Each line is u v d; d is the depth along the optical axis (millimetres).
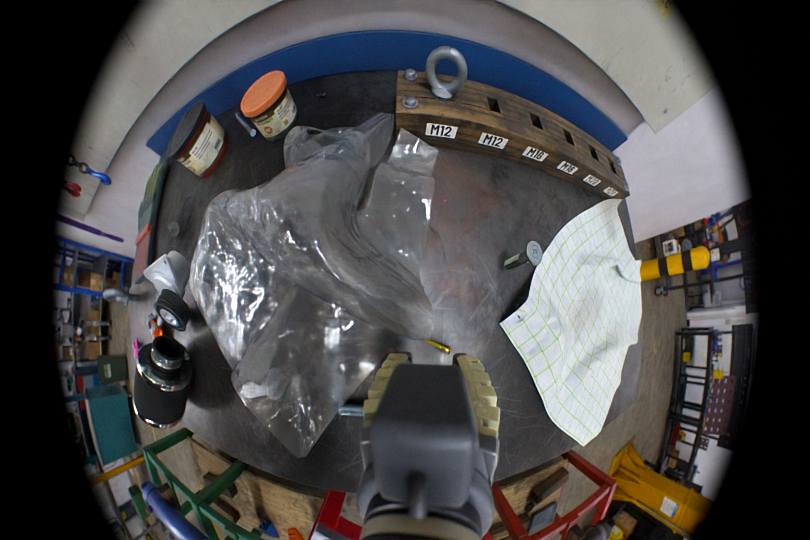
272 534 582
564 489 946
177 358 128
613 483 410
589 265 196
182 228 180
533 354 182
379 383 100
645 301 1199
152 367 93
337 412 156
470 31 162
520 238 205
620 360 198
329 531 159
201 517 285
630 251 226
